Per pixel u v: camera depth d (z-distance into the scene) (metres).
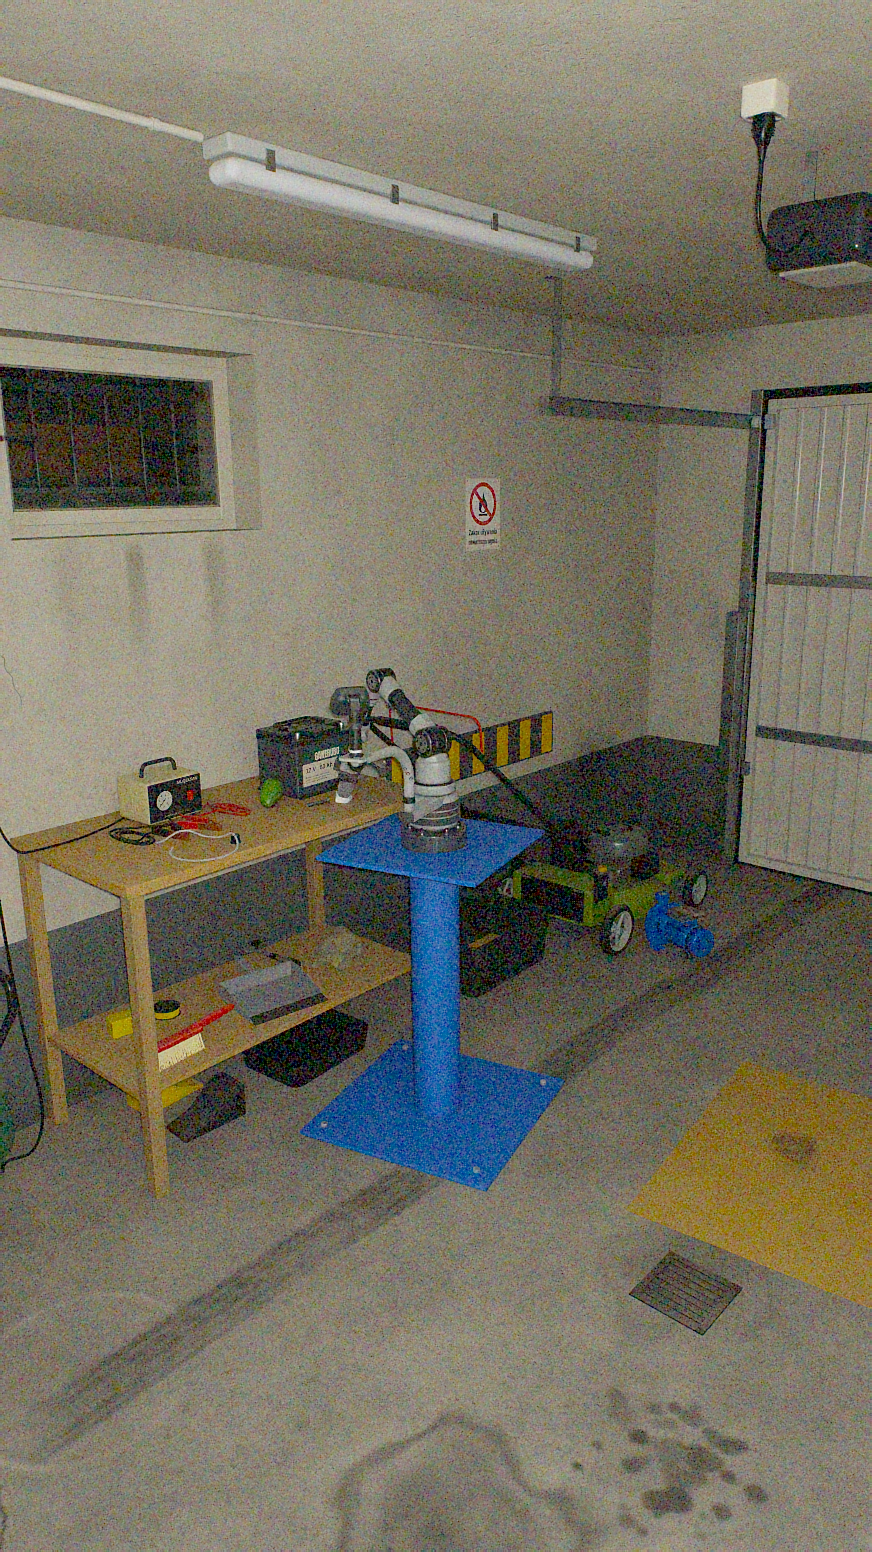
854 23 1.516
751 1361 2.153
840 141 2.037
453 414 3.782
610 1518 1.829
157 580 2.996
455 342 3.706
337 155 2.089
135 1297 2.342
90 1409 2.057
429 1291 2.350
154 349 2.977
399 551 3.694
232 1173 2.764
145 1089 2.584
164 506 3.101
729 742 4.749
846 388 4.285
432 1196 2.665
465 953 3.657
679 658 4.962
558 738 4.606
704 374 4.603
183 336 2.930
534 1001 3.671
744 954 4.021
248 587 3.236
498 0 1.432
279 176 2.031
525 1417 2.029
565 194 2.385
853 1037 3.409
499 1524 1.820
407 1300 2.325
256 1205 2.639
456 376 3.761
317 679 3.508
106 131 1.936
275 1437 1.992
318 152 2.069
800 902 4.512
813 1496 1.864
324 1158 2.821
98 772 2.958
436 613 3.889
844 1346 2.188
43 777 2.837
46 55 1.596
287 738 3.102
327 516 3.424
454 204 2.384
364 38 1.548
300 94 1.765
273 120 1.887
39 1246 2.504
